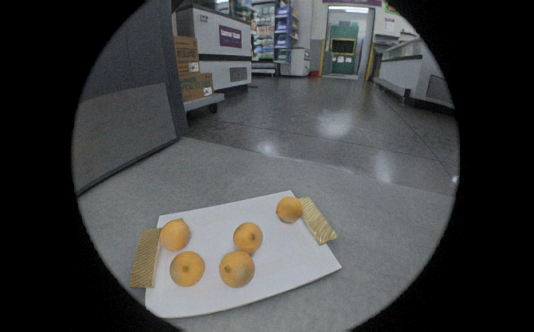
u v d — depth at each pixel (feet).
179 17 4.181
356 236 1.294
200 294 0.888
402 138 3.139
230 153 2.503
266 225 1.350
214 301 0.860
